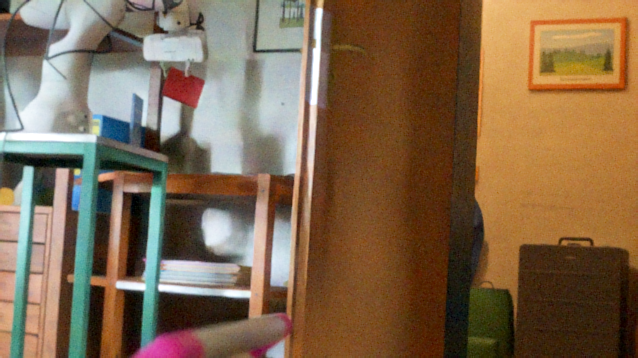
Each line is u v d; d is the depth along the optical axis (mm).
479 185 4972
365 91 2665
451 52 3142
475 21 3410
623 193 4702
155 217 2478
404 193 2867
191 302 3520
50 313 3018
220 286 2757
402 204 2856
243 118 3514
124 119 3705
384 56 2757
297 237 2432
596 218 4739
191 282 2948
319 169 2467
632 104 4727
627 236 4675
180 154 3597
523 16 4972
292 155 3427
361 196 2650
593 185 4759
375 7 2710
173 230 3577
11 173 3558
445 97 3105
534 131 4894
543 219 4834
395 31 2812
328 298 2509
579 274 4448
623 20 4763
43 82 2364
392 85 2799
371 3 2691
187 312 3522
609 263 4404
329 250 2511
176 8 2924
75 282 2132
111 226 2721
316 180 2456
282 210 3421
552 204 4825
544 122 4880
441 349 3093
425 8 2979
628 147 4714
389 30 2781
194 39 2944
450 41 3135
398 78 2830
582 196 4774
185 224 3560
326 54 2492
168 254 3575
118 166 2519
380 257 2744
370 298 2697
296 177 2442
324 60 2484
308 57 2469
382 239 2754
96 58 3782
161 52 2992
